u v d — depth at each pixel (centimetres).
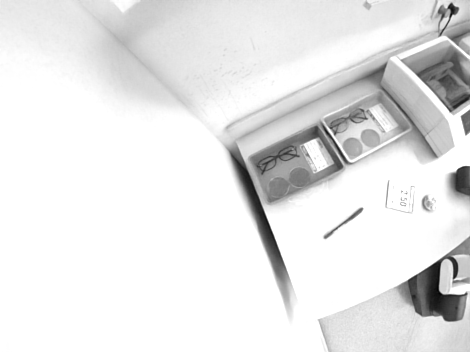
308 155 55.3
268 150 58.7
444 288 53.7
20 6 9.4
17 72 9.3
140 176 20.3
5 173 7.4
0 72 7.8
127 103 23.7
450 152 35.2
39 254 7.7
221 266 27.3
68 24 16.3
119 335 9.2
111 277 11.4
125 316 10.5
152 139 26.2
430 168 37.7
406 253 35.2
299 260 47.5
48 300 6.8
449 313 45.3
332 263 43.5
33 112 10.3
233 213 45.1
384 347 72.8
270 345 27.4
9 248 6.2
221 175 50.6
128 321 10.5
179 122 39.5
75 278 9.0
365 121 50.4
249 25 33.8
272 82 50.4
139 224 16.9
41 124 10.8
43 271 7.4
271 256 61.8
